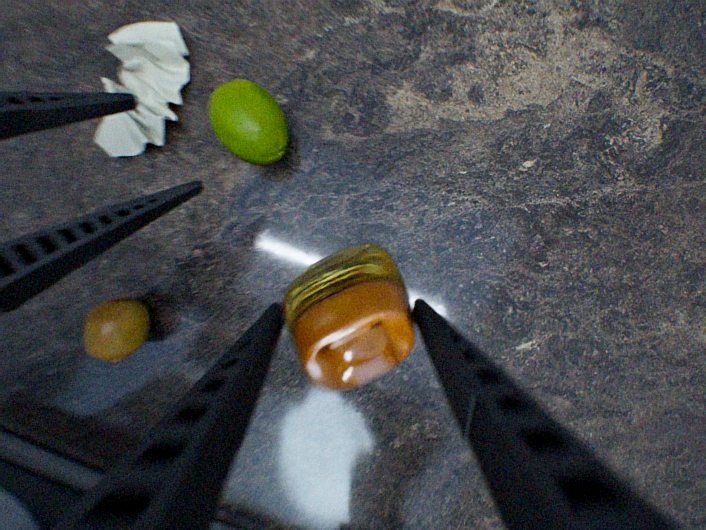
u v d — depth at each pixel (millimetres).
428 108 234
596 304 242
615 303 242
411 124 236
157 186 245
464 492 257
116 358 223
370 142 238
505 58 230
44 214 249
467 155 236
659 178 233
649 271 239
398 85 234
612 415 249
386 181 239
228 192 244
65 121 156
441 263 243
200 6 233
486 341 247
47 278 128
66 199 248
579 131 232
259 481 261
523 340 246
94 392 260
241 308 250
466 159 236
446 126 235
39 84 241
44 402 262
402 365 250
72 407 261
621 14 225
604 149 233
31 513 230
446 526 260
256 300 249
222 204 244
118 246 249
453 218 240
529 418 52
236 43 235
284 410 256
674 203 234
